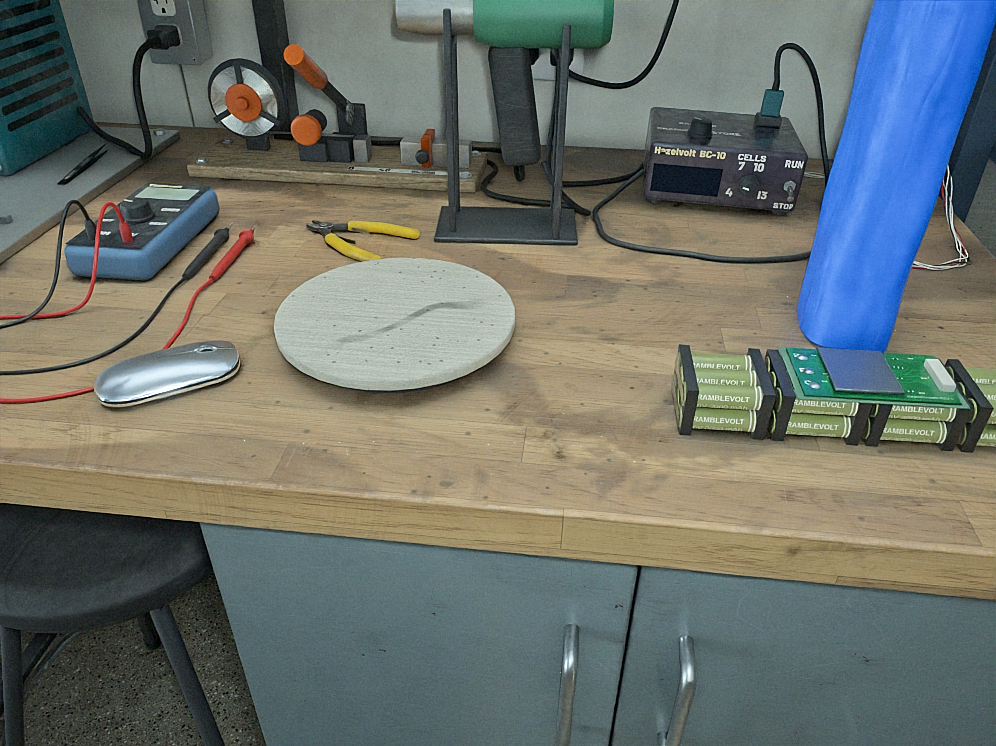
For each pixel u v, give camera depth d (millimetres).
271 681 726
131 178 1000
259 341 685
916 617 576
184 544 860
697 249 849
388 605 641
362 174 979
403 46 1081
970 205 1065
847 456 567
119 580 820
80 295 748
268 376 641
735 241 867
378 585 628
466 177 971
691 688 594
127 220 798
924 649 595
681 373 586
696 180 912
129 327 702
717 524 510
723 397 566
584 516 516
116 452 561
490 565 598
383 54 1090
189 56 1078
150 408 604
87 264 763
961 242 872
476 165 1010
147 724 1330
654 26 1029
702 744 702
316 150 1003
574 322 719
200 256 796
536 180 1013
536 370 653
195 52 1074
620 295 762
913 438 572
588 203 951
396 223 896
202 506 554
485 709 711
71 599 804
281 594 649
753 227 899
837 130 1077
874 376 568
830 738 674
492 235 858
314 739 777
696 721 683
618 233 881
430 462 556
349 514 540
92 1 1096
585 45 758
